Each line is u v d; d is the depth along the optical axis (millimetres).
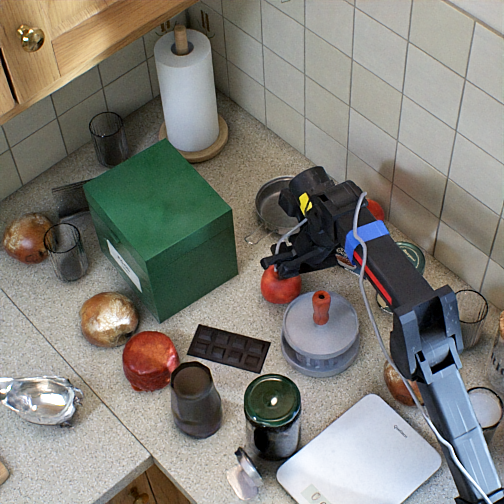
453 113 1426
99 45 1313
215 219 1551
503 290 1602
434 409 1283
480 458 1285
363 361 1601
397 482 1454
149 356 1554
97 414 1564
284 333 1571
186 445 1526
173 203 1572
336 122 1702
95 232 1784
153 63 1910
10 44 1195
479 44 1289
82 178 1862
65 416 1509
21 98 1268
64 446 1532
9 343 1650
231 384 1587
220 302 1682
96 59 1358
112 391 1588
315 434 1528
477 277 1642
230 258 1661
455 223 1597
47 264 1746
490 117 1364
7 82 1232
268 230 1769
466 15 1276
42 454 1525
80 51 1294
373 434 1504
